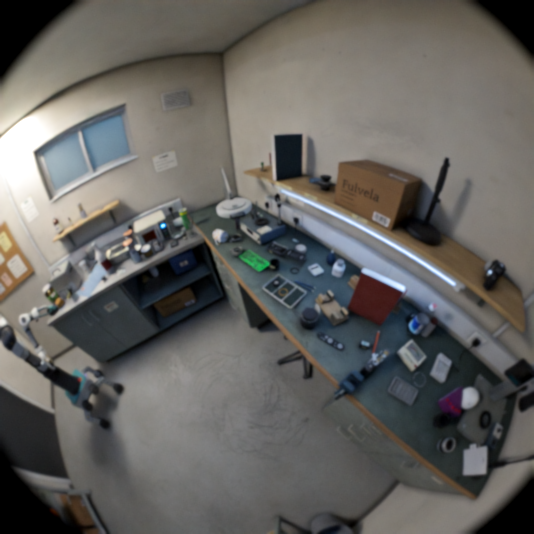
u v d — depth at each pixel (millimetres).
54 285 830
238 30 633
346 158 828
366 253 955
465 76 205
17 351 318
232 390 1325
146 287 1453
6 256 532
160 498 536
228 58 986
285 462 893
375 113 583
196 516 482
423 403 497
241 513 560
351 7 264
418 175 586
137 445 851
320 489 705
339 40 443
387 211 578
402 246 593
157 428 1010
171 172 1442
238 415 1172
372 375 634
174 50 712
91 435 757
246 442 1013
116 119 933
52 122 479
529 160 169
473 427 314
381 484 639
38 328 974
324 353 729
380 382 606
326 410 990
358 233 996
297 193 932
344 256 1166
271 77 855
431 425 418
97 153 983
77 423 780
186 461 846
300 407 1212
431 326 673
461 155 399
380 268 915
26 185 538
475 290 387
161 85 923
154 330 1557
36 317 594
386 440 522
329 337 776
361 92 566
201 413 1164
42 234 822
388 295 681
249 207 975
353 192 663
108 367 1339
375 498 556
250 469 851
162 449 882
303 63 653
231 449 965
